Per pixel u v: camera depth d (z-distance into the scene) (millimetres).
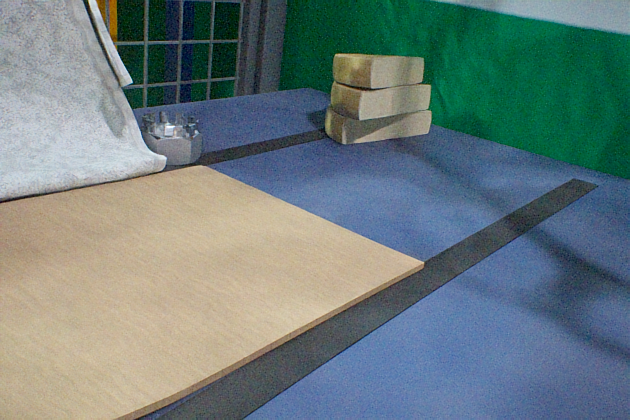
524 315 394
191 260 392
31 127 513
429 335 358
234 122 696
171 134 575
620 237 533
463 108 806
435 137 749
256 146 627
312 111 786
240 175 550
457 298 401
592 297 428
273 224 456
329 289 380
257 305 355
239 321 338
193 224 439
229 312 345
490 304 400
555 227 535
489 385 325
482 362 342
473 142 749
